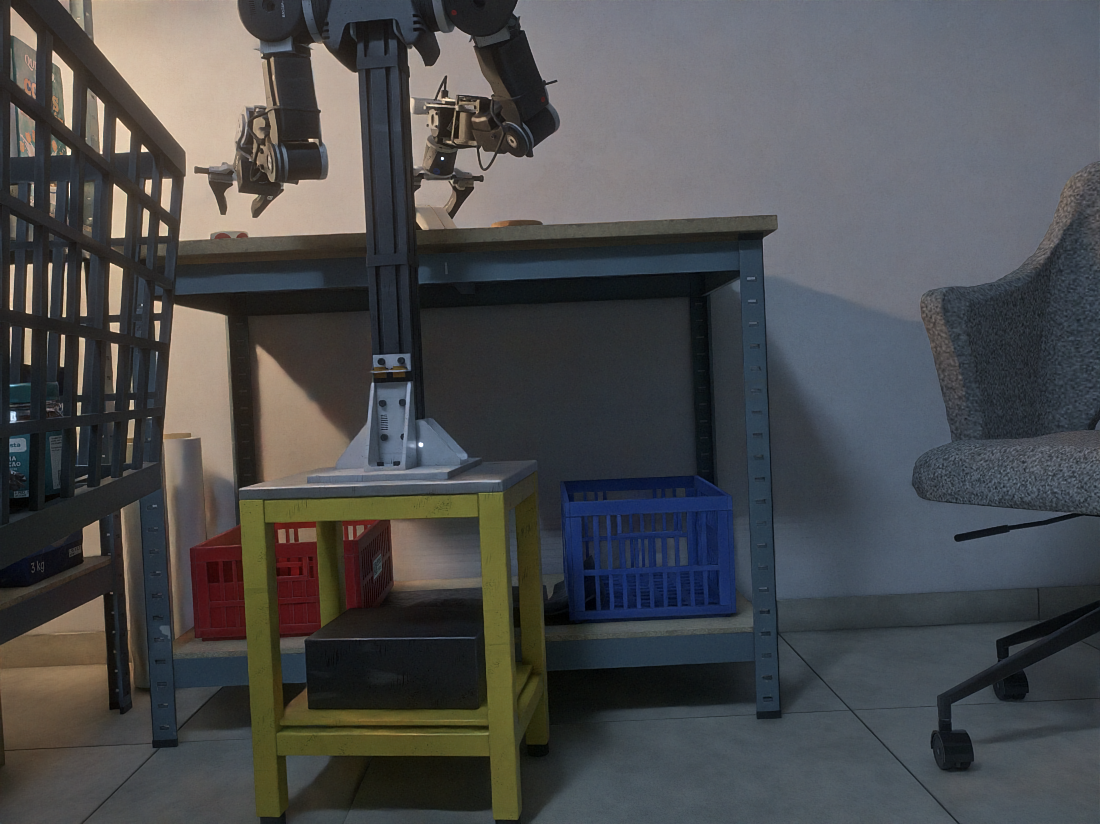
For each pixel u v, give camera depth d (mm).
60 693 2141
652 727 1774
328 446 2359
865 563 2380
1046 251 1787
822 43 2344
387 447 1521
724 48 2342
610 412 2364
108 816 1498
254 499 1407
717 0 2338
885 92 2349
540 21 2336
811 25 2342
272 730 1414
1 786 1635
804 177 2352
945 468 1512
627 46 2339
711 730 1746
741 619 1847
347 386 2355
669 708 1871
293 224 2343
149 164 977
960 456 1505
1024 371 1749
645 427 2365
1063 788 1448
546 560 2372
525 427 2363
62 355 2347
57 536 692
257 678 1415
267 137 1642
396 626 1519
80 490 762
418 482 1378
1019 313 1738
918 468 1563
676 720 1804
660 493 2370
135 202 851
